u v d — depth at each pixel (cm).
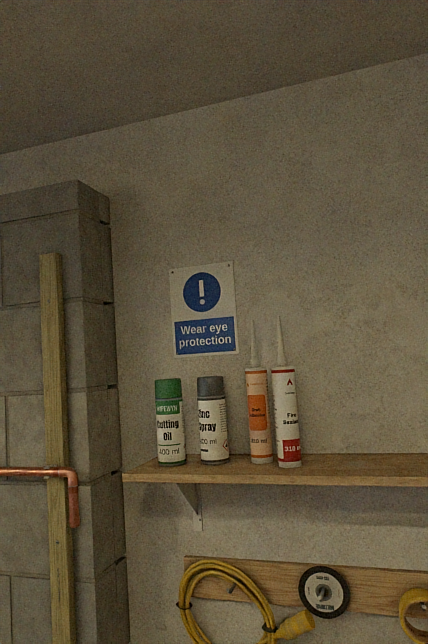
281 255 120.8
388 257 112.8
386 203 113.7
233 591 117.7
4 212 128.9
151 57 107.9
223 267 125.1
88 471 116.2
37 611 118.3
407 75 114.0
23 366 124.0
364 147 116.1
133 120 134.9
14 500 122.4
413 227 111.5
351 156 116.9
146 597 126.6
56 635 113.4
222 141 127.6
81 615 114.5
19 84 114.7
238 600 117.2
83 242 122.4
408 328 110.6
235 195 125.6
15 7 90.6
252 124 125.3
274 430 118.7
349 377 114.0
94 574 114.3
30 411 122.4
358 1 94.8
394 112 114.4
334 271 116.5
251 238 123.5
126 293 133.8
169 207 131.3
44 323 119.7
